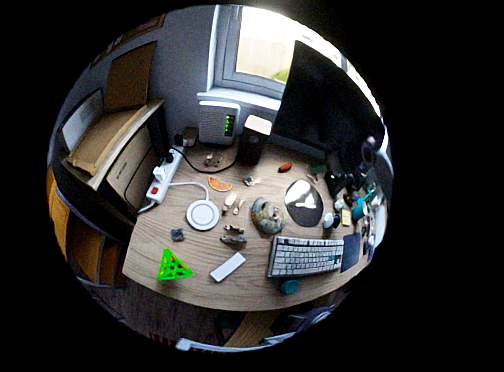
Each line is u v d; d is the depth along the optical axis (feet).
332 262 1.003
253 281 1.059
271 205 1.541
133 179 1.949
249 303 0.908
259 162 1.889
